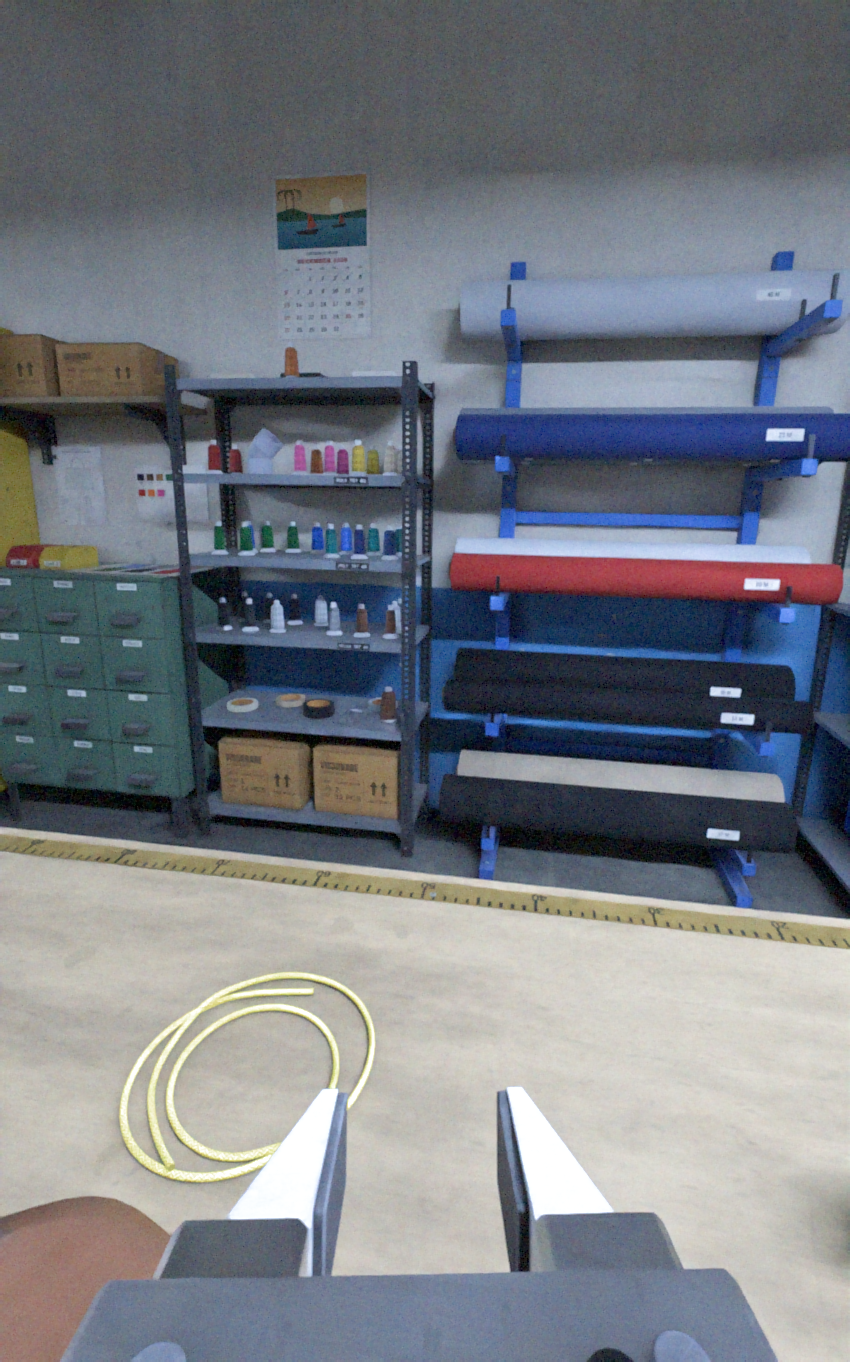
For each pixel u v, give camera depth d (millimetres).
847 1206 310
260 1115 350
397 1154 331
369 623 2329
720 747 2216
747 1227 300
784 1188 318
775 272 1741
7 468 2330
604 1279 73
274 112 2025
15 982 443
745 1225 301
